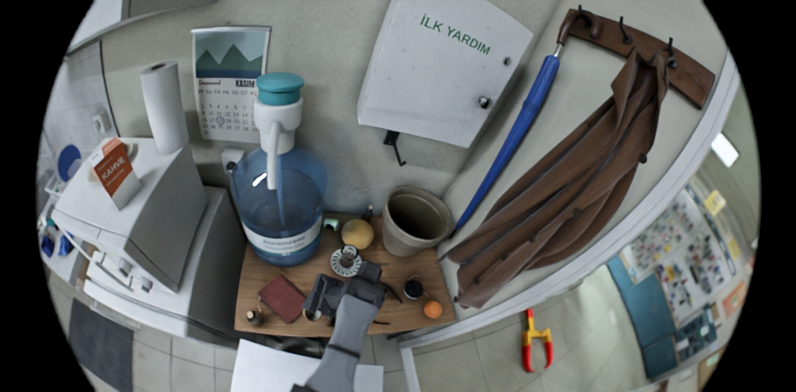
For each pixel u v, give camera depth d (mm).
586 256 340
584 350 1402
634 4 140
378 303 342
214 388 553
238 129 525
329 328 554
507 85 583
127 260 187
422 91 445
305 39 401
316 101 536
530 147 533
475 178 758
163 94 247
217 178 634
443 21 328
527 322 1514
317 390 172
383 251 825
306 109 546
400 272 783
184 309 327
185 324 306
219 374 633
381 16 396
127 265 184
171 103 281
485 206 695
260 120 346
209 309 454
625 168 222
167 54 270
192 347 650
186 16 227
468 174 798
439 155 768
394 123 497
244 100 467
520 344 1376
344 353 235
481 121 530
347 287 347
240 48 360
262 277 581
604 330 1662
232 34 324
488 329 1429
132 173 214
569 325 1628
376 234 872
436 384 1030
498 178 649
